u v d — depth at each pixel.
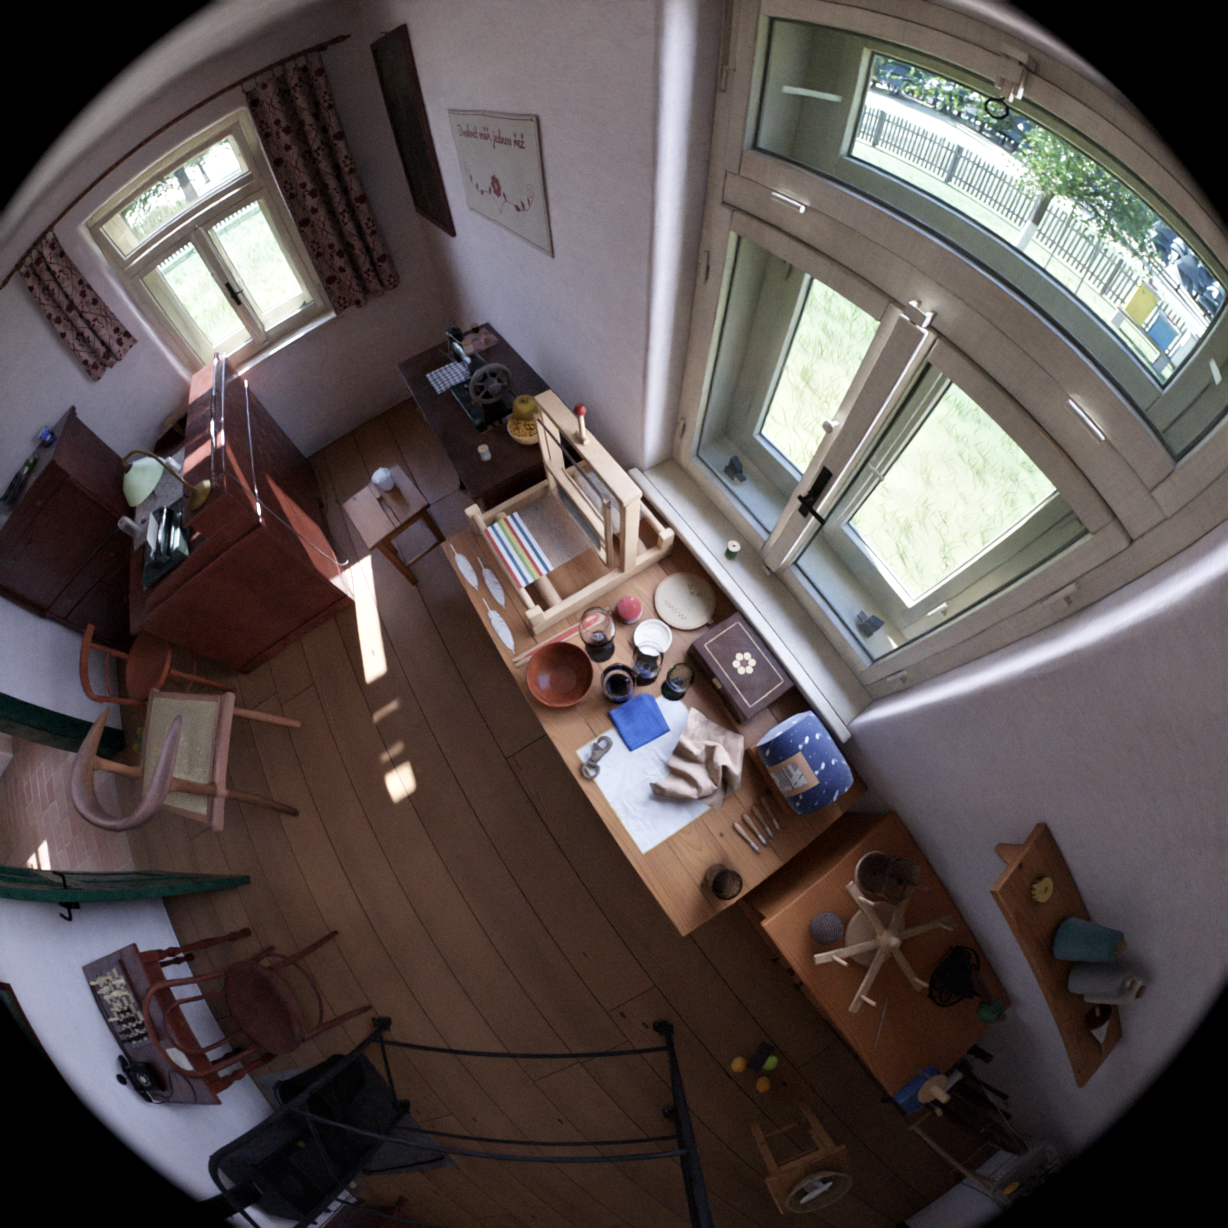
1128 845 0.324
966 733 0.614
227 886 1.362
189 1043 0.684
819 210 0.443
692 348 0.908
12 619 1.107
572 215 0.771
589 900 1.557
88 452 1.248
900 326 0.453
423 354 1.671
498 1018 1.352
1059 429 0.350
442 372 1.608
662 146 0.480
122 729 1.782
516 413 1.298
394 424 2.531
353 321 1.970
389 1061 1.230
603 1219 0.841
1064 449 0.356
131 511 1.539
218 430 1.299
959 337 0.408
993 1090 0.631
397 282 1.857
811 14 0.198
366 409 2.491
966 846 0.717
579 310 1.020
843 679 1.032
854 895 0.809
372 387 2.392
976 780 0.628
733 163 0.486
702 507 1.227
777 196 0.468
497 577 1.274
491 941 1.488
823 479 0.759
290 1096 0.882
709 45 0.326
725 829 1.002
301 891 1.530
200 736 1.302
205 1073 0.599
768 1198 0.851
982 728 0.574
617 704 1.129
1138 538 0.304
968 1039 0.646
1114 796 0.347
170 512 1.304
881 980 0.770
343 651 1.969
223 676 1.921
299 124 0.929
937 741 0.695
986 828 0.639
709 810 1.021
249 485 1.386
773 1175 0.718
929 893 0.846
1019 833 0.554
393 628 2.010
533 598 1.245
